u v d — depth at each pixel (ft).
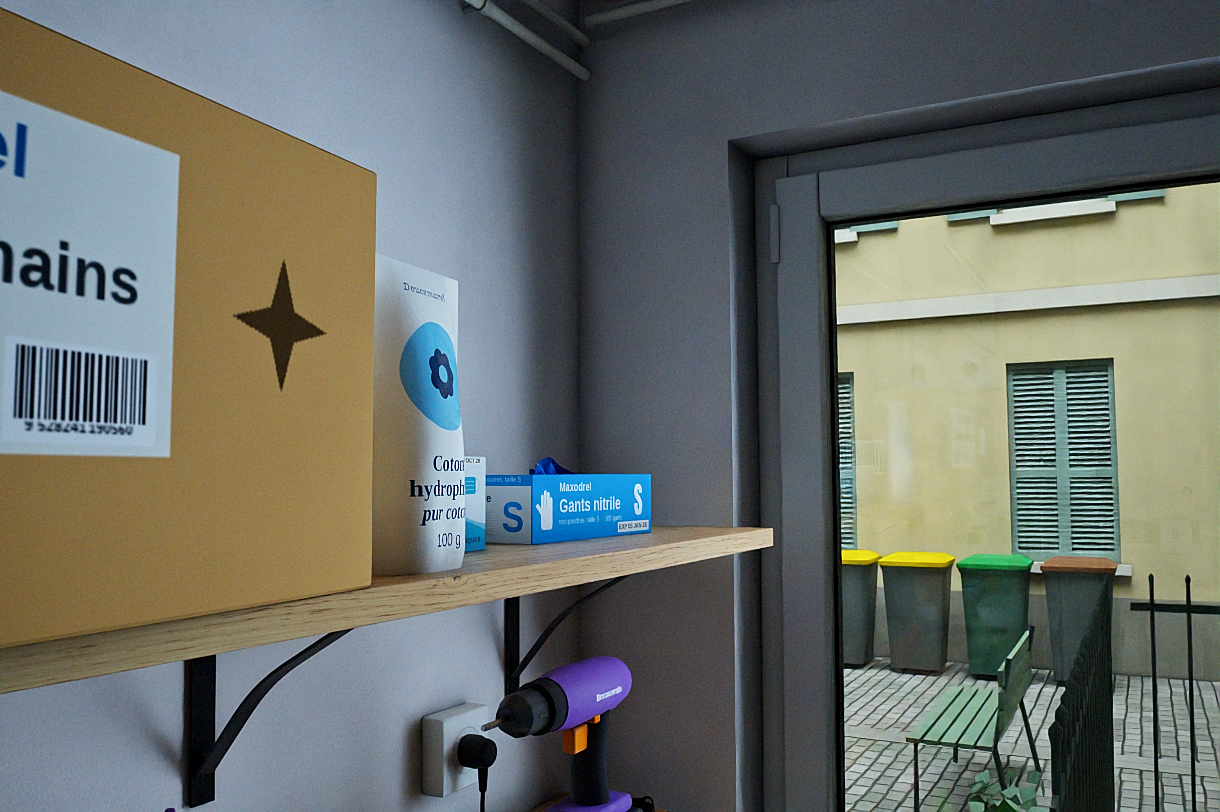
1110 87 3.644
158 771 2.538
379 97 3.407
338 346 1.810
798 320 4.296
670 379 4.317
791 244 4.333
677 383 4.299
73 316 1.303
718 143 4.273
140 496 1.394
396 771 3.345
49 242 1.273
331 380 1.789
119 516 1.360
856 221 4.315
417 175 3.574
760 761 4.311
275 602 1.643
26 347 1.239
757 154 4.449
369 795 3.224
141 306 1.407
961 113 3.929
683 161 4.351
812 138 4.234
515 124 4.155
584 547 2.893
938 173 4.037
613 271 4.492
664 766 4.215
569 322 4.483
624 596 4.361
